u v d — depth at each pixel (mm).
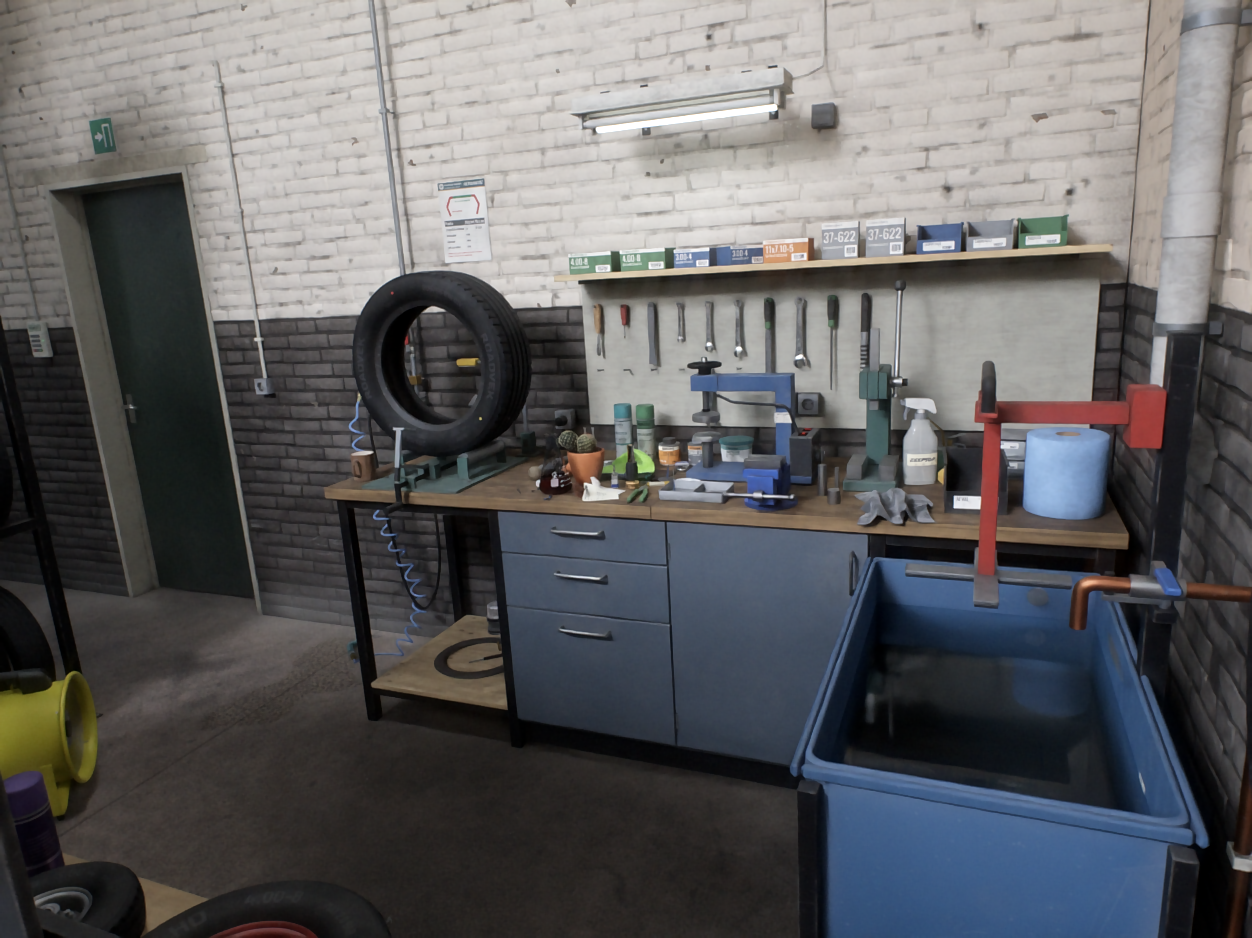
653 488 2631
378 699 3119
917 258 2449
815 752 1310
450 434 2869
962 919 1231
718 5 2709
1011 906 1197
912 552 2892
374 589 3870
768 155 2760
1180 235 1447
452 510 2753
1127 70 2343
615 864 2295
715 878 2220
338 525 3865
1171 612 1379
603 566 2568
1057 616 1945
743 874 2229
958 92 2509
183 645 3891
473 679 3054
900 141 2601
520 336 2821
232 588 4461
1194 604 1592
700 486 2538
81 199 4190
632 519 2491
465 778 2729
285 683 3457
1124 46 2332
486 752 2870
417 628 3835
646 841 2379
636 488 2638
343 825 2529
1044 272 2521
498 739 2946
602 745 2806
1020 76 2441
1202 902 1462
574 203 3055
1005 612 1988
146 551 4608
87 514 4527
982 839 1190
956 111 2523
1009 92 2463
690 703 2566
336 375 3661
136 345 4300
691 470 2704
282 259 3622
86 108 3836
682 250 2763
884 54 2560
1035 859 1167
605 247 3048
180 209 3972
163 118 3683
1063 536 2031
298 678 3495
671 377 3052
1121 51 2337
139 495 4543
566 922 2101
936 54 2509
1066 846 1146
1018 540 2073
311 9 3275
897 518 2189
